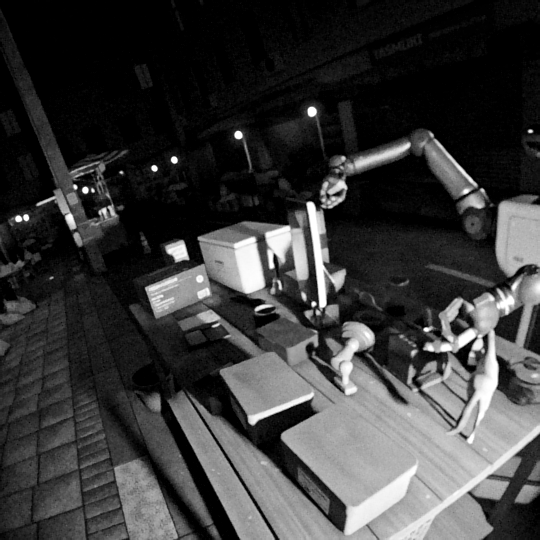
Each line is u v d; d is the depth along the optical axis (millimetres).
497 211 643
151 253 6371
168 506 1600
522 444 429
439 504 429
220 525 1413
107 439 2188
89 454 2140
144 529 1536
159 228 8909
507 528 826
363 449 485
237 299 1316
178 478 1722
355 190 4350
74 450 2217
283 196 5572
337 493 446
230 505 1256
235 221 6625
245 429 745
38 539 1694
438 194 4022
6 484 2160
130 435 2141
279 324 950
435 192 4164
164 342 1243
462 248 2586
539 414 433
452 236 2887
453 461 470
